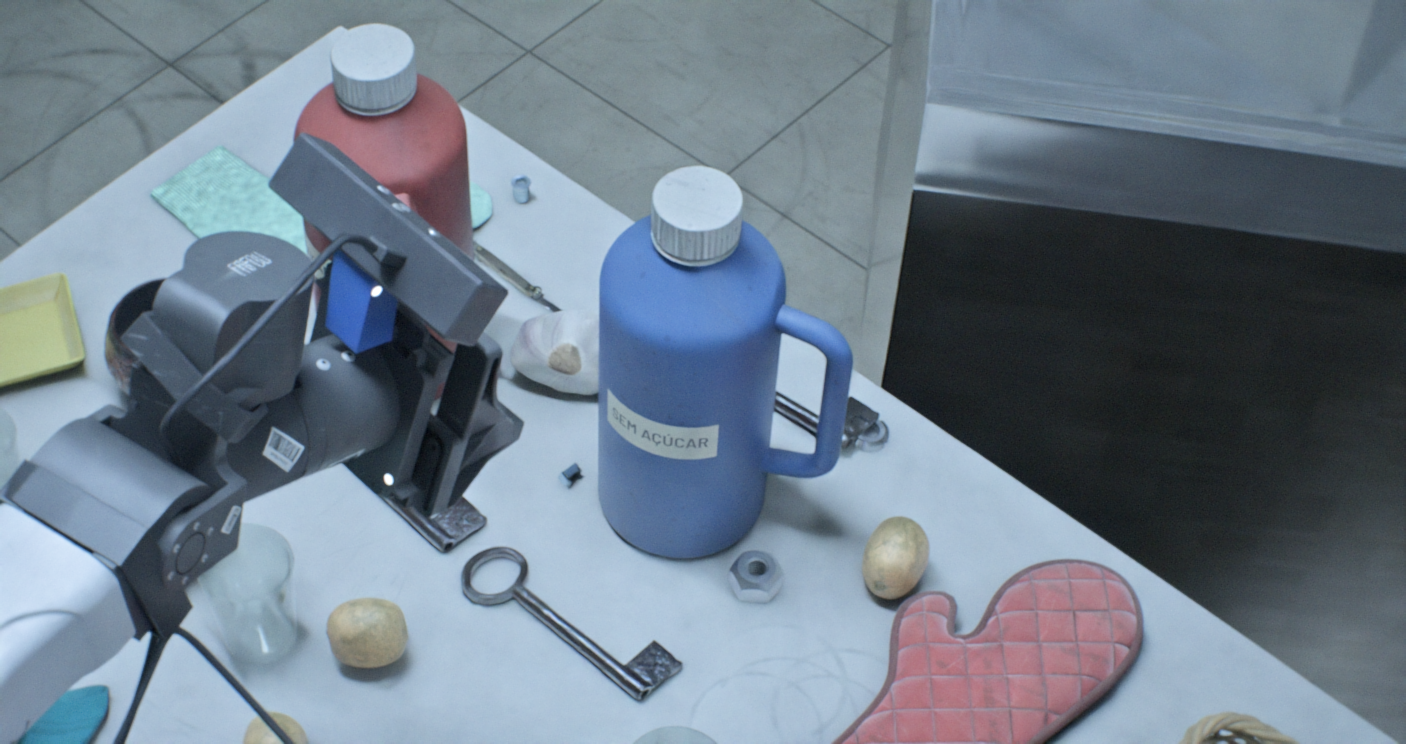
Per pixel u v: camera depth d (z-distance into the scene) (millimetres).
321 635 1343
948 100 1421
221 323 881
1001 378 1621
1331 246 1468
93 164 2637
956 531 1409
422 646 1341
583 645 1334
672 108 2725
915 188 1480
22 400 1451
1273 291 1511
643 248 1236
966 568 1391
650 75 2762
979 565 1393
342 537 1390
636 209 2613
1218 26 1481
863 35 2825
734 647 1348
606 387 1299
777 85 2758
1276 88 1444
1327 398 1591
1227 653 1354
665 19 2831
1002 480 1436
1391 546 1721
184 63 2755
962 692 1300
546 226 1567
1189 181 1440
